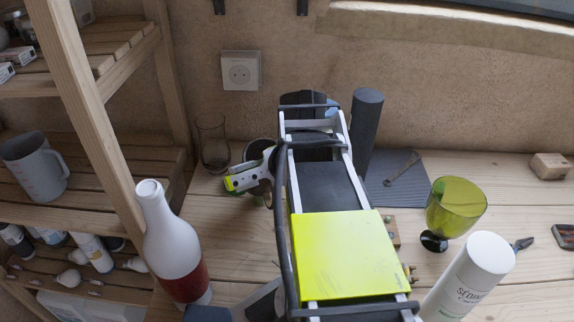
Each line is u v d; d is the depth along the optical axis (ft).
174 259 1.340
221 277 1.895
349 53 2.396
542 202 2.337
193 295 1.578
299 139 1.056
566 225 2.086
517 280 1.824
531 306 1.679
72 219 2.119
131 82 2.679
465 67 2.375
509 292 1.766
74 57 1.236
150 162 2.601
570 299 1.681
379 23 2.190
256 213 2.286
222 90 2.635
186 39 2.393
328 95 2.621
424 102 2.633
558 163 2.489
